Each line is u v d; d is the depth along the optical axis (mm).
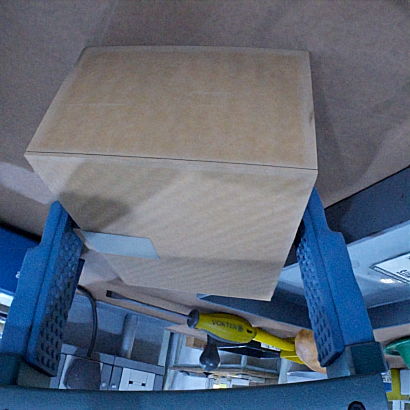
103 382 470
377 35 103
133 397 81
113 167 96
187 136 95
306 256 128
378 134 142
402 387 731
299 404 78
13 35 120
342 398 78
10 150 192
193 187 99
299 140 92
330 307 108
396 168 159
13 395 81
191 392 82
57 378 437
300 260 138
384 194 163
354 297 109
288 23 105
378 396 77
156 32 115
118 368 492
